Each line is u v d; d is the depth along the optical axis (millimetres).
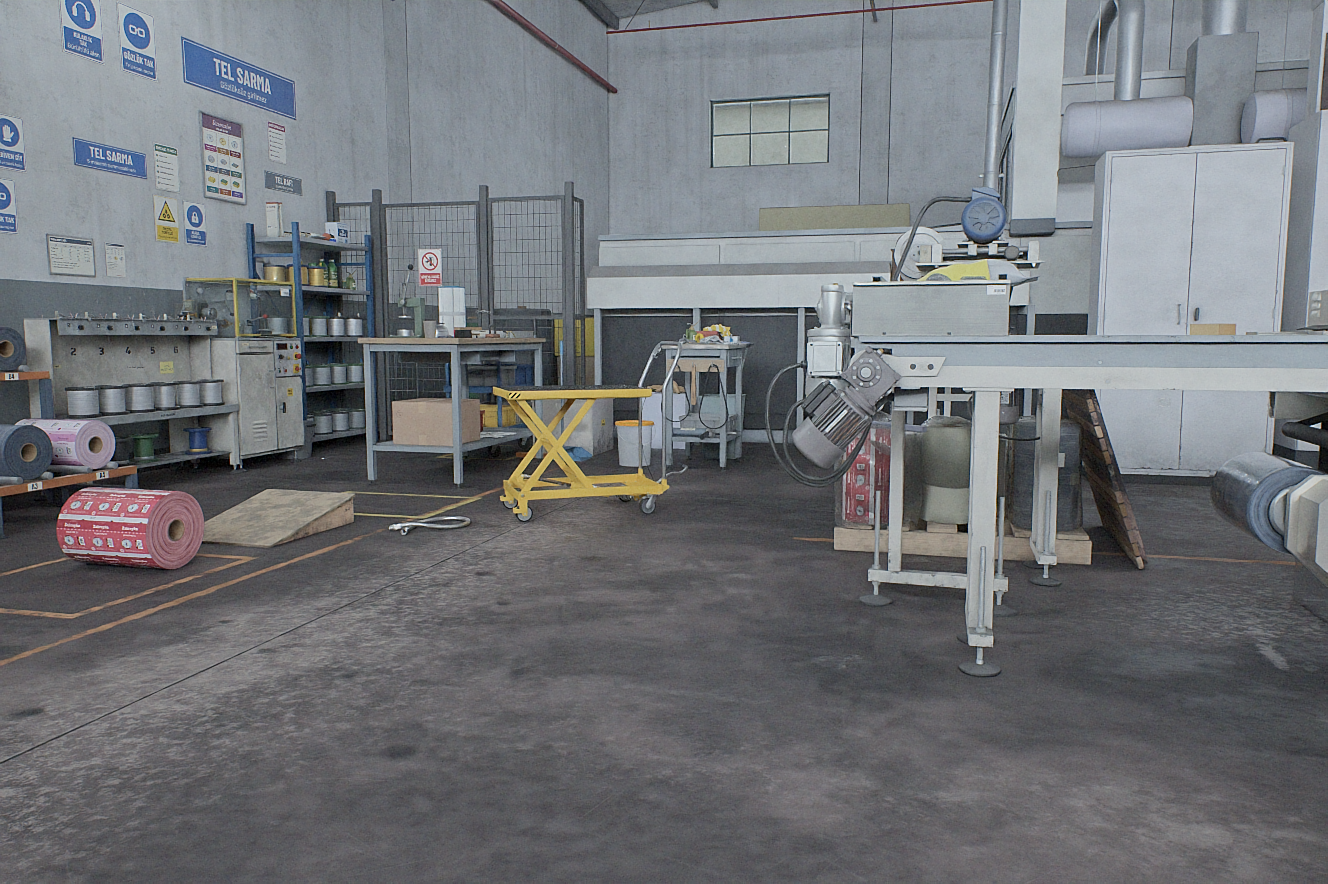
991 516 2624
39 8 5650
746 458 7161
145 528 3641
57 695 2472
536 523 4690
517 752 2123
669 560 3922
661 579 3617
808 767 2050
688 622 3077
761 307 7814
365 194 8815
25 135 5579
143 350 6026
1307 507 2709
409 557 3976
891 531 3259
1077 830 1798
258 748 2149
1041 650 2814
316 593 3426
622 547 4161
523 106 12059
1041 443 3558
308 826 1810
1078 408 4114
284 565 3842
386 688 2507
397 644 2862
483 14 10964
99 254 6073
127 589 3488
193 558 3965
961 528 4356
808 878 1635
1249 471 2999
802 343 7698
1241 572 3749
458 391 5688
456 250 10487
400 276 9416
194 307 6468
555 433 7357
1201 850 1734
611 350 8396
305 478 6157
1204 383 2460
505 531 4499
